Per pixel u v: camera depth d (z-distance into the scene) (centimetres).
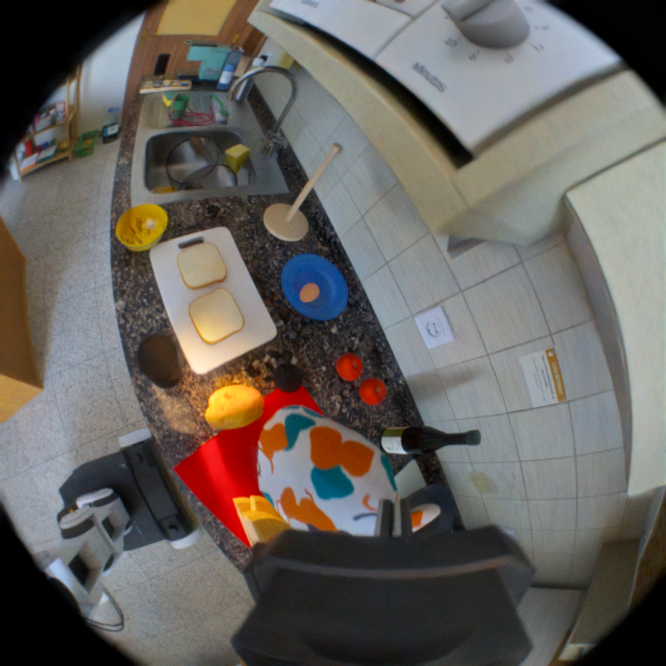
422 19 5.6
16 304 40.4
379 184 55.1
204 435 40.3
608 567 19.7
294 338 58.0
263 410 48.8
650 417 8.0
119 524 46.1
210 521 34.7
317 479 18.0
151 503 68.6
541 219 16.9
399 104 11.4
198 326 43.4
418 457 69.6
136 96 38.7
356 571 6.1
